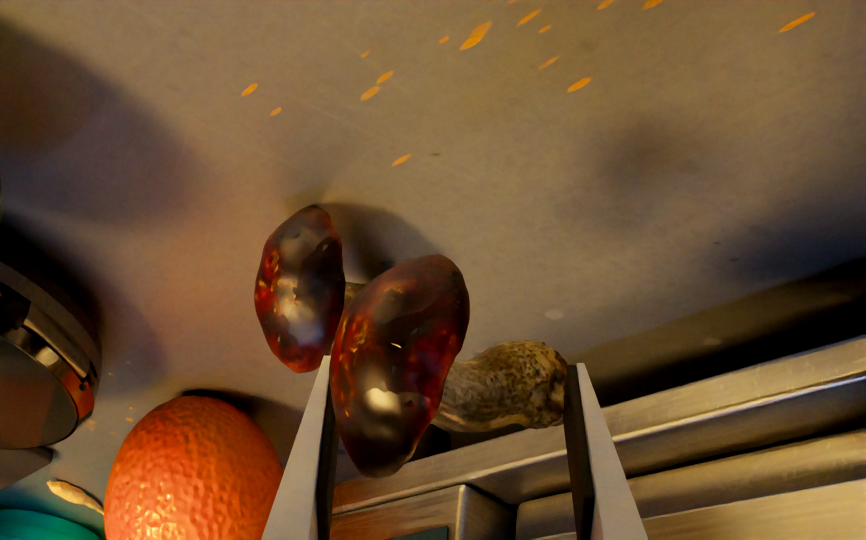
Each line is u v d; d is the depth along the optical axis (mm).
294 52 240
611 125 244
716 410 283
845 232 265
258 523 386
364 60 238
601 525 187
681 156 250
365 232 298
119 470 386
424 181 273
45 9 240
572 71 231
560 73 233
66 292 338
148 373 402
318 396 211
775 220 265
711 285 294
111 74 256
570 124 246
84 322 347
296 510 188
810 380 264
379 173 273
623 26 218
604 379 351
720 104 233
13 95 268
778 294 293
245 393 404
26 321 321
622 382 351
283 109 257
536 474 335
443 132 256
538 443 328
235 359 380
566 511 334
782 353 320
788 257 278
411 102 248
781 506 259
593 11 216
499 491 352
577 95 238
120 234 318
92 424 456
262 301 278
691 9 212
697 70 226
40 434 385
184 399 400
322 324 272
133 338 378
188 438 382
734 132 240
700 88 230
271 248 278
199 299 346
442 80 240
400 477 373
